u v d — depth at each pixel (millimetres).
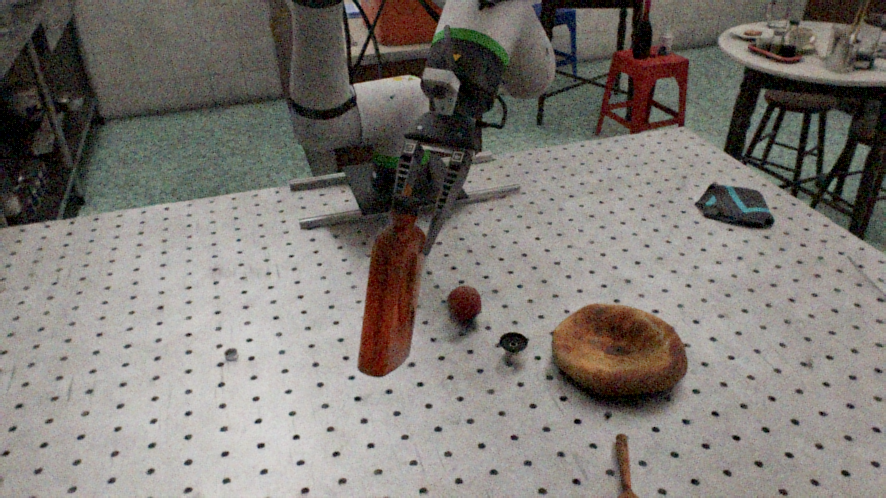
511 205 1610
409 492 941
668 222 1531
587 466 973
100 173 3515
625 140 1905
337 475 967
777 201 1602
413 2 2152
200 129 3976
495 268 1391
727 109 4089
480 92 869
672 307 1274
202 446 1016
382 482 956
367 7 2303
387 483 954
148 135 3916
